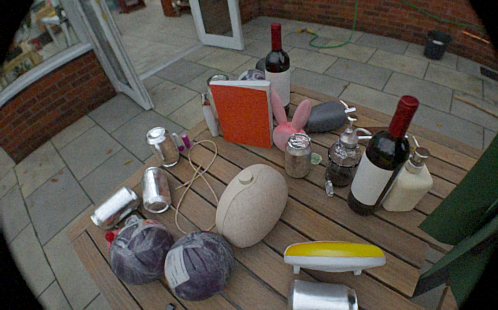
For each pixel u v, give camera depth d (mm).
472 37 2154
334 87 2137
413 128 680
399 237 467
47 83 1910
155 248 411
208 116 682
